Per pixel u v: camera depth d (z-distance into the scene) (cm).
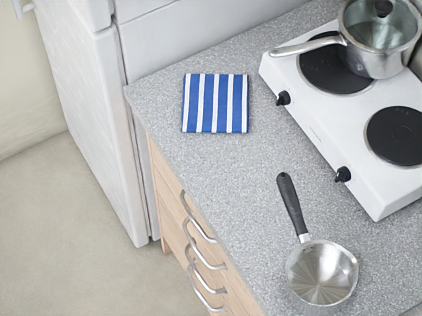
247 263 155.7
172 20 175.6
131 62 179.3
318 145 167.8
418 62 177.8
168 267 254.7
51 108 271.2
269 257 156.3
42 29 227.7
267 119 174.6
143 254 257.4
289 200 153.4
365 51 162.6
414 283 152.7
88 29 168.5
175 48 183.9
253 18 191.0
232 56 184.7
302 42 176.8
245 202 163.2
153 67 185.0
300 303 146.5
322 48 174.4
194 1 174.6
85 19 165.1
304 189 164.7
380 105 166.9
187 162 168.8
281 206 162.5
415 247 156.9
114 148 204.8
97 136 222.6
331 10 192.0
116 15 166.1
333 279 153.0
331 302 150.4
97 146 231.3
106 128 202.3
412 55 178.8
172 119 175.1
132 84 180.7
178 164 168.6
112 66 176.9
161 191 214.8
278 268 155.0
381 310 149.8
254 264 155.5
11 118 264.2
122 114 192.9
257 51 185.3
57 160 278.0
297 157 169.0
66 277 253.5
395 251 156.5
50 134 282.0
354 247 157.2
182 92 179.0
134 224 239.8
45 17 212.8
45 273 254.4
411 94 168.3
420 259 155.5
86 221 264.5
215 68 182.8
